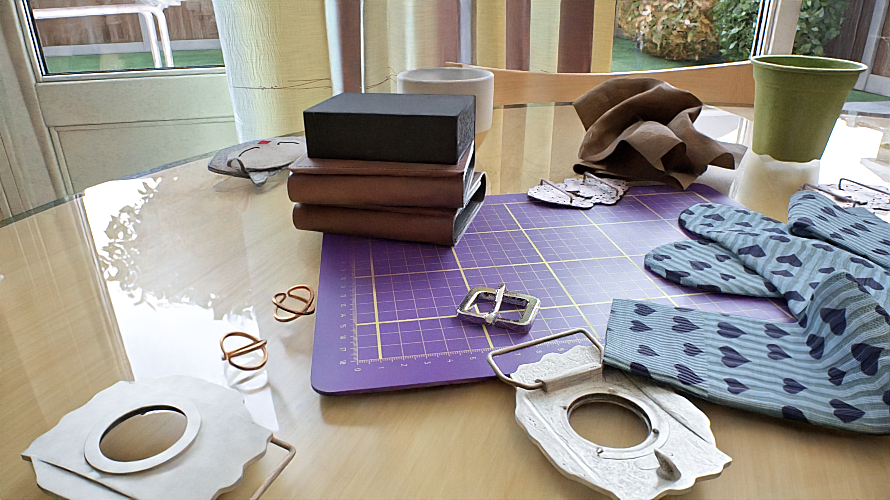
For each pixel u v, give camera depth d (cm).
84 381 25.8
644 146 44.0
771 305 29.2
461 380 24.3
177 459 19.2
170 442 22.3
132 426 23.1
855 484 19.8
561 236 37.5
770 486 19.8
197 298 32.6
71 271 35.9
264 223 42.6
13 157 135.6
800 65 55.2
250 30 111.0
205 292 33.2
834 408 21.7
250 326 29.8
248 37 111.6
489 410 23.8
